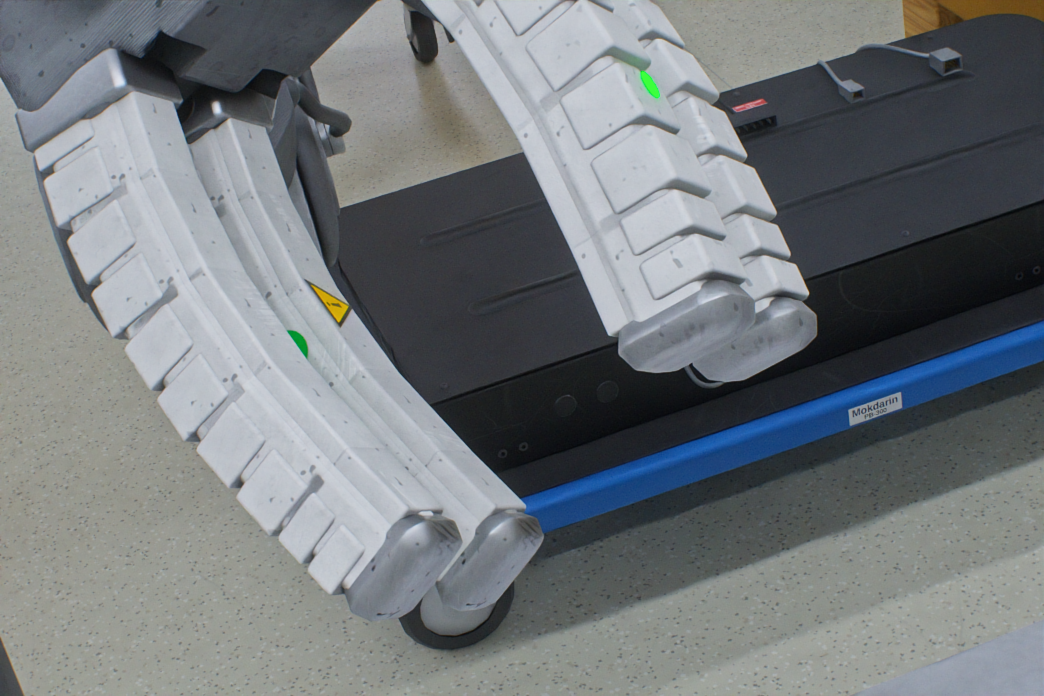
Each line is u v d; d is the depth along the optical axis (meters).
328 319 0.355
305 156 0.687
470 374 1.898
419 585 0.315
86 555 2.257
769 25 3.234
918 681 0.714
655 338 0.291
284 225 0.365
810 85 2.326
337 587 0.313
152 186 0.337
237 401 0.324
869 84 2.304
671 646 1.962
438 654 2.010
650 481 1.911
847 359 2.004
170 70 0.354
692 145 0.322
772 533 2.091
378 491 0.312
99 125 0.342
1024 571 1.966
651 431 1.952
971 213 2.007
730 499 2.154
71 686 2.055
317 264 0.367
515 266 2.065
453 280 2.061
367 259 2.131
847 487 2.137
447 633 1.993
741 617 1.982
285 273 0.359
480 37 0.309
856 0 3.270
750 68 3.100
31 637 2.138
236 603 2.136
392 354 1.943
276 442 0.320
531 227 2.132
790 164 2.162
